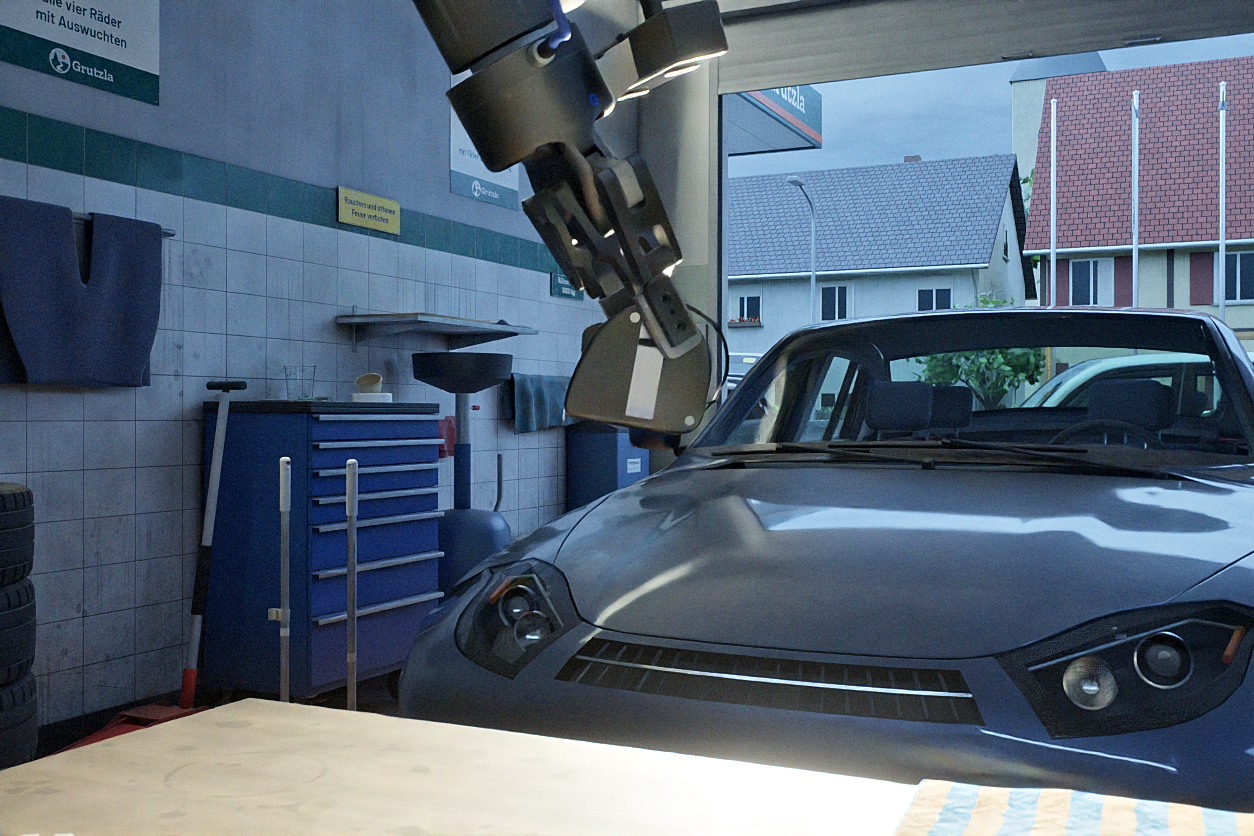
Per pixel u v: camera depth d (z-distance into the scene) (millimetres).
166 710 3798
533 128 596
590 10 6822
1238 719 1732
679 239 7267
